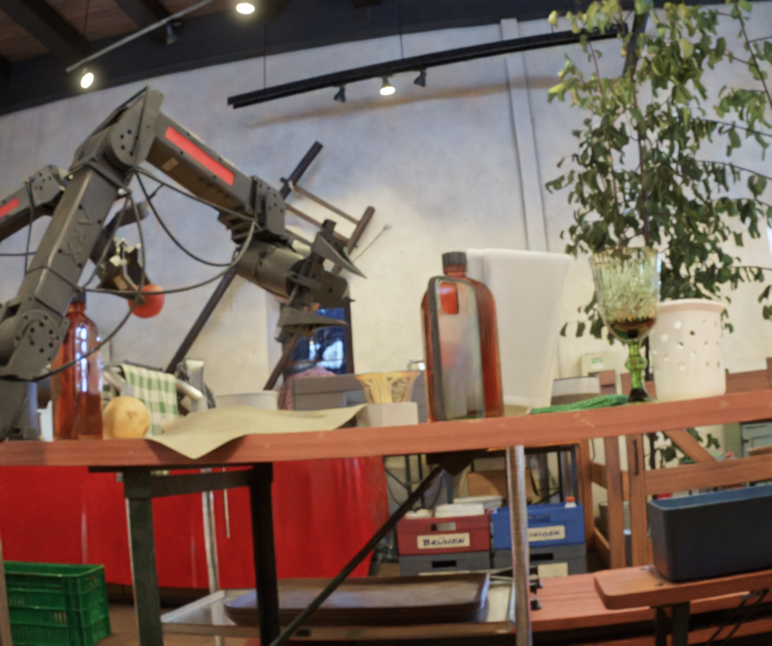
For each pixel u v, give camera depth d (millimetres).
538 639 1686
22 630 2954
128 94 6976
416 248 6294
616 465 3342
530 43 5377
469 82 6473
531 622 1664
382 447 772
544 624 1659
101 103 7024
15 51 6929
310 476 3601
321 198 6488
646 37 3518
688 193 6023
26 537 3830
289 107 6684
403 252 6305
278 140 6647
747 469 3242
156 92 953
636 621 1657
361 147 6514
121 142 900
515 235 6184
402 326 6213
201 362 3773
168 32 4716
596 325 3626
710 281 3199
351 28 6561
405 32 6588
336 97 5784
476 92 6446
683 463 5491
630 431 737
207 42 6770
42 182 1233
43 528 3818
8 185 7049
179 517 3683
